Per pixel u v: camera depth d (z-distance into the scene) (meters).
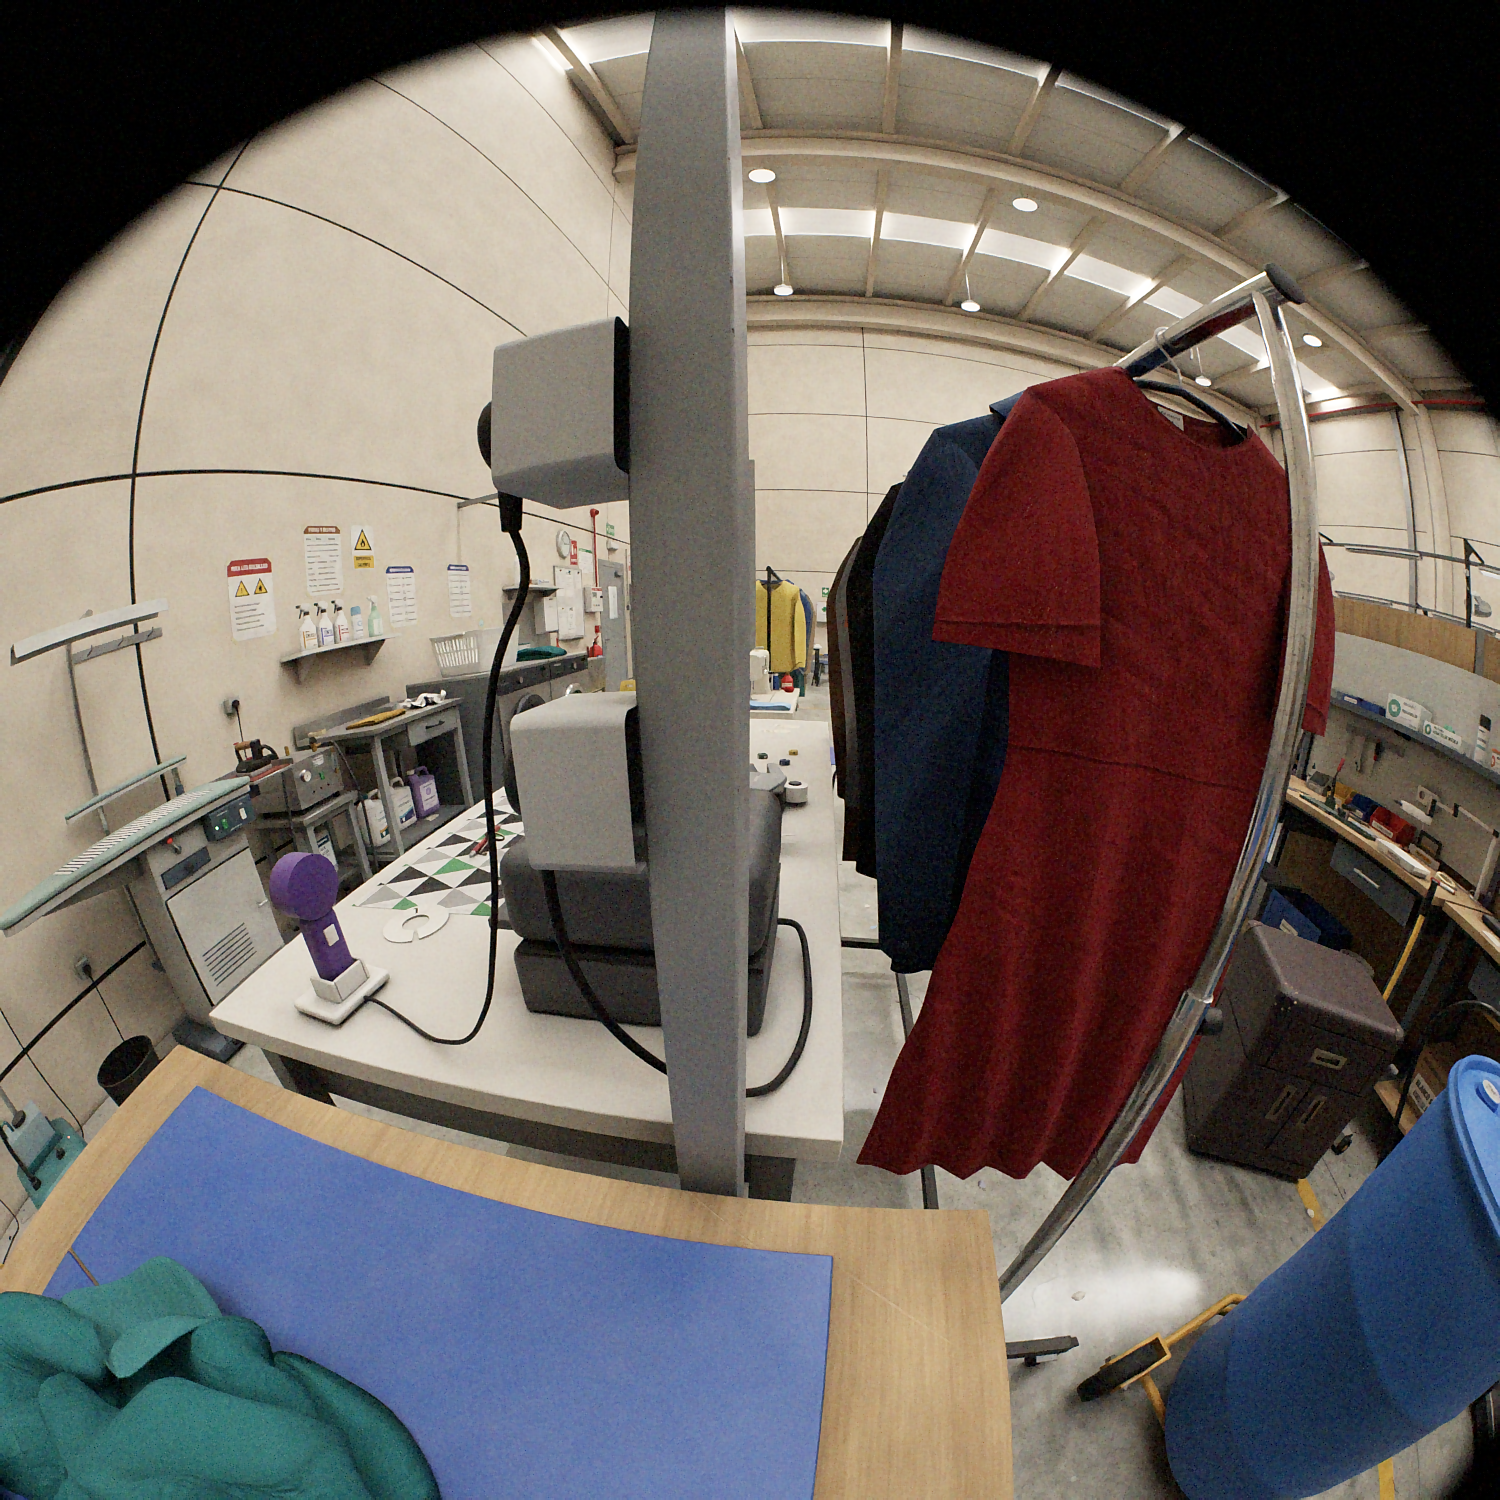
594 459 0.147
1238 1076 1.058
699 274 0.109
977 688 0.524
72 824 1.105
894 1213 0.325
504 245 2.029
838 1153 0.390
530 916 0.446
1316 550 0.165
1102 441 0.272
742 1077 0.326
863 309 7.063
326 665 2.407
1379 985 1.385
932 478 0.437
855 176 2.774
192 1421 0.100
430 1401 0.203
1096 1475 0.569
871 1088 1.589
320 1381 0.193
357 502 2.213
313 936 0.453
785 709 2.726
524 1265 0.288
